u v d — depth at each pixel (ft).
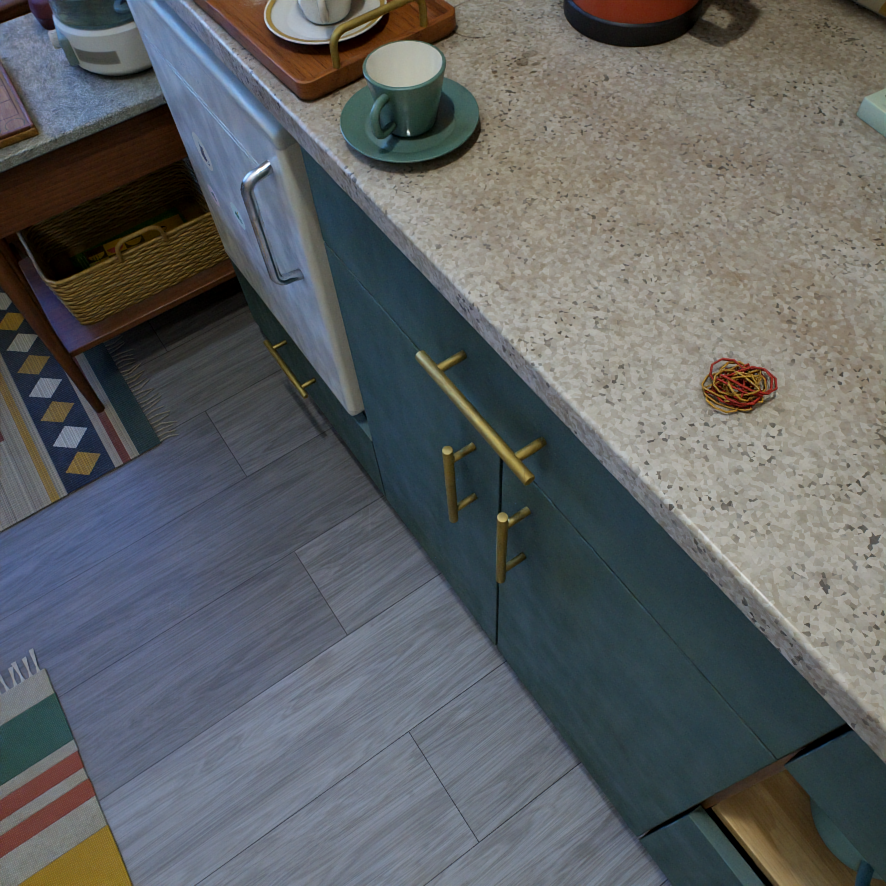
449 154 2.004
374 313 2.643
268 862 3.740
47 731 4.113
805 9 2.251
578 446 1.784
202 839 3.809
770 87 2.072
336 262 2.715
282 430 5.053
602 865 3.653
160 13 2.864
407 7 2.346
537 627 2.987
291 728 4.062
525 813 3.788
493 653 4.208
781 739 1.679
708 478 1.469
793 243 1.772
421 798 3.850
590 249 1.799
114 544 4.687
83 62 3.871
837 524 1.405
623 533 1.824
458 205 1.902
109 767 4.012
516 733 3.985
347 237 2.455
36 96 3.904
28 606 4.508
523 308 1.716
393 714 4.070
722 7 2.280
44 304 5.001
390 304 2.437
